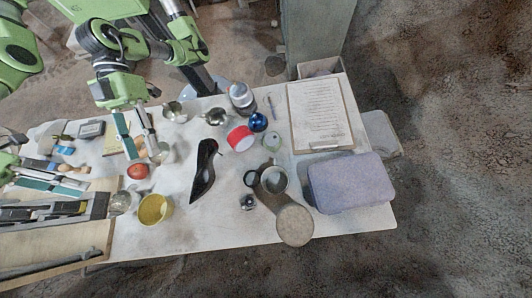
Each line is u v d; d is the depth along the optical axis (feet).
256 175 1.914
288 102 2.168
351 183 1.481
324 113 2.056
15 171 1.249
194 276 3.393
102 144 2.287
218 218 1.807
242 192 1.869
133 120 2.362
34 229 1.934
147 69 6.108
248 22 6.330
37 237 1.899
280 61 5.550
